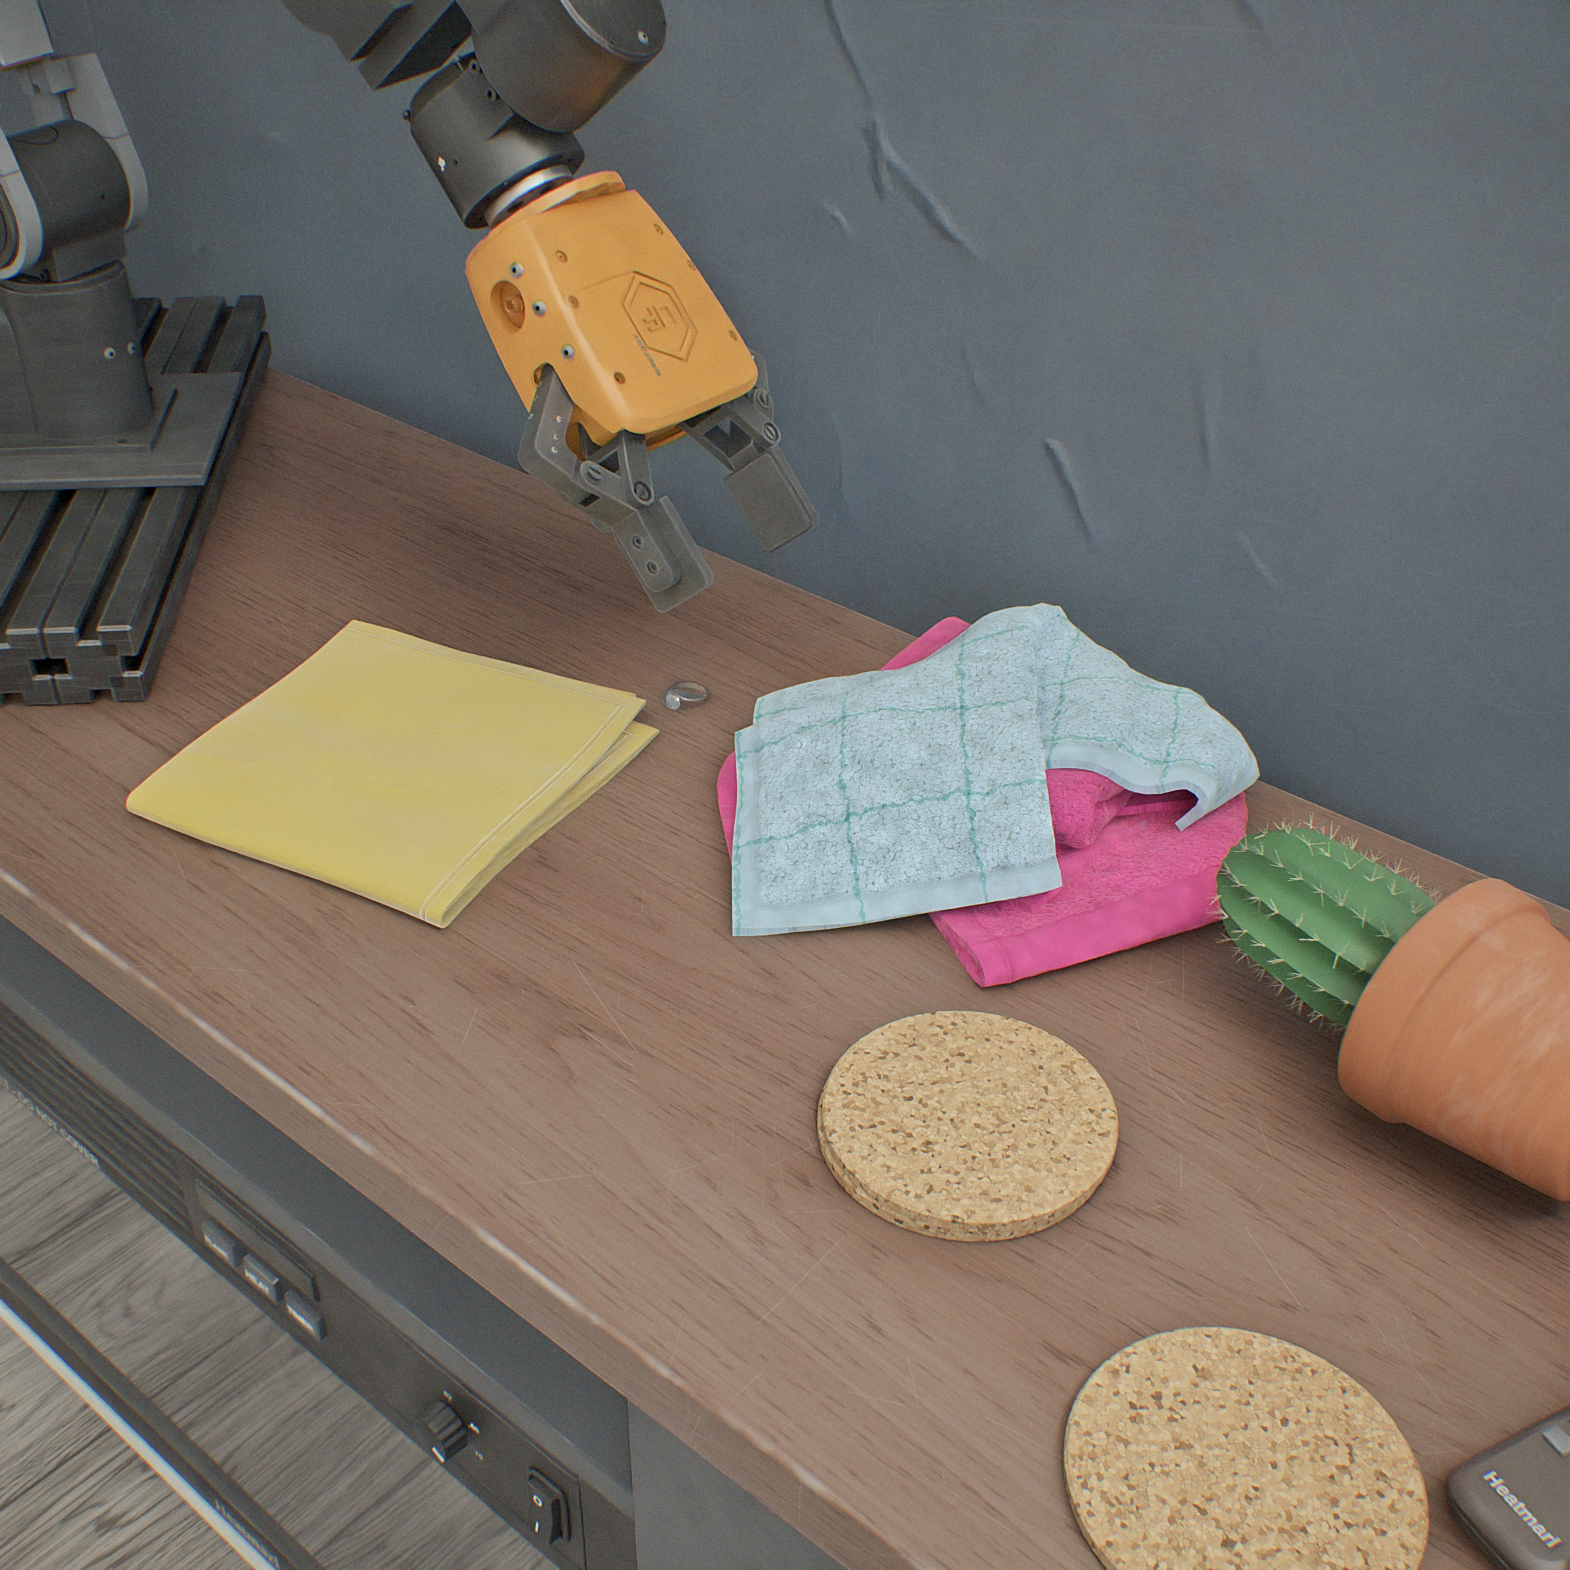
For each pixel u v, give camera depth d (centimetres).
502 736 80.6
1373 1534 49.5
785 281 101.8
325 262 129.3
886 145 93.3
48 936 73.2
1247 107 79.9
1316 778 92.9
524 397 74.9
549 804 76.5
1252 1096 64.1
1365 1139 62.5
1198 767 72.0
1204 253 84.3
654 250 77.1
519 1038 66.2
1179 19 80.2
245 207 132.8
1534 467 78.5
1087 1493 50.5
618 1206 59.7
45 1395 126.9
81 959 71.9
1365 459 83.5
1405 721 88.1
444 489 103.1
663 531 74.4
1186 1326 55.9
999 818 70.1
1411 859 75.5
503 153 73.8
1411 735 88.2
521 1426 72.6
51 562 87.0
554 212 73.7
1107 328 89.4
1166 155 83.4
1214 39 79.5
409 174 119.0
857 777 72.6
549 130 73.5
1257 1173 61.1
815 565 110.1
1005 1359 54.9
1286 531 87.8
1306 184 79.6
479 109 73.4
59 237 89.9
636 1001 67.9
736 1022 67.0
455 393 126.0
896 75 91.1
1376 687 88.3
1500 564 81.4
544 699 83.2
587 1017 67.1
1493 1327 56.0
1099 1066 65.3
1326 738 91.5
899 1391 53.9
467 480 104.1
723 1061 65.3
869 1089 62.5
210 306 115.0
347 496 102.2
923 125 91.3
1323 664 89.7
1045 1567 49.3
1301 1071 65.2
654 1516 62.9
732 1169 61.1
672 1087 64.2
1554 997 56.6
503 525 99.5
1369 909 61.8
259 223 132.5
